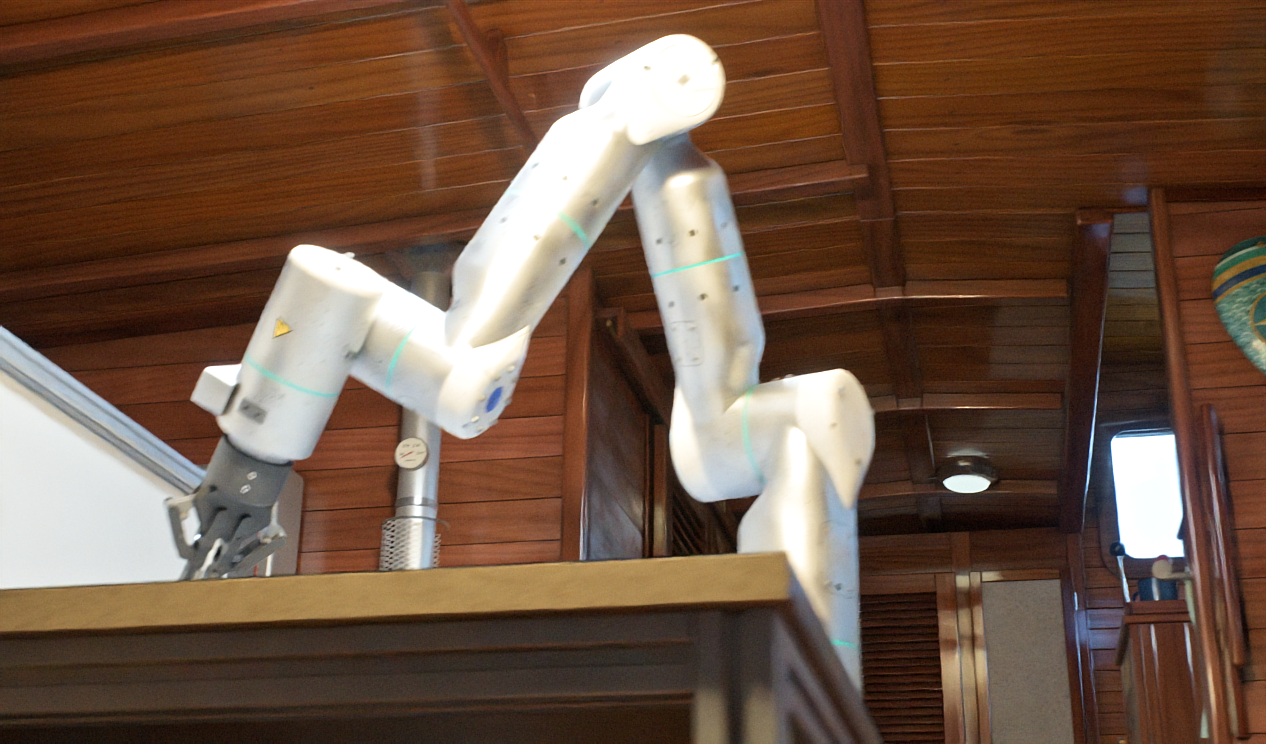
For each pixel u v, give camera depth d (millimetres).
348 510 3527
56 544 2295
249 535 1713
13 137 3038
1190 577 3010
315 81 2908
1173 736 3668
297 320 1624
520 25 2779
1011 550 5286
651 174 1862
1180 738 3663
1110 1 2692
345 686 1037
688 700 1021
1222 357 3111
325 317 1623
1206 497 3013
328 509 3537
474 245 1735
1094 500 5343
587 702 1033
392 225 3373
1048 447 4651
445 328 1700
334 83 2916
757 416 1848
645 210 1873
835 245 3561
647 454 4093
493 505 3465
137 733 1417
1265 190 3206
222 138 3069
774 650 991
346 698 1034
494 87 2781
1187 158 3132
